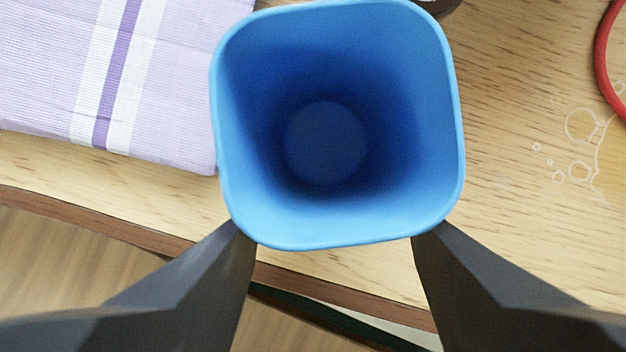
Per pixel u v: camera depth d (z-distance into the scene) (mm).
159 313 67
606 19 190
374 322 946
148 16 176
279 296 275
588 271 194
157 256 248
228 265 98
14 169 194
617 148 194
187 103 176
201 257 90
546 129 194
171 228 194
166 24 176
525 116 194
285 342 249
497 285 75
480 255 86
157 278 82
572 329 52
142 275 249
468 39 193
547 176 194
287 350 249
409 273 194
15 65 176
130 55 176
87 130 177
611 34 193
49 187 194
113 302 74
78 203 194
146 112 176
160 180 194
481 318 77
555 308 62
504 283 75
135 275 249
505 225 194
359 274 194
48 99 177
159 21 176
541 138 194
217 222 194
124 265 248
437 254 97
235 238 102
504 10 193
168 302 73
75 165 194
